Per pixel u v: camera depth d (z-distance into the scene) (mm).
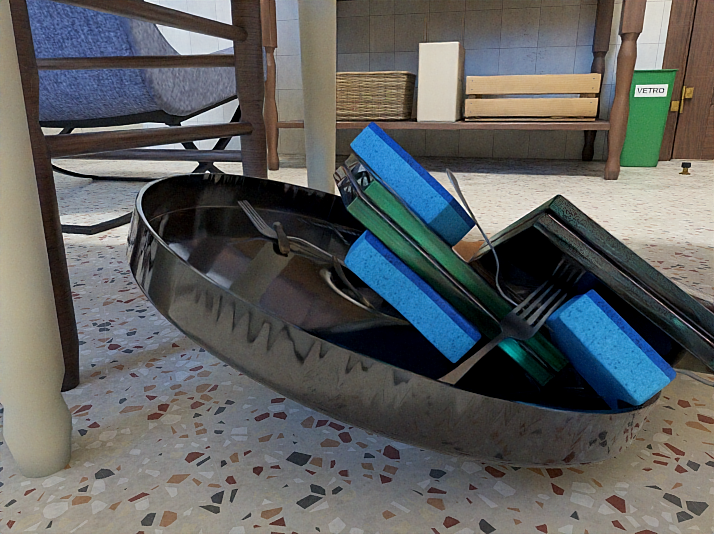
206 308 279
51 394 341
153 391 454
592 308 312
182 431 398
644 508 320
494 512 318
